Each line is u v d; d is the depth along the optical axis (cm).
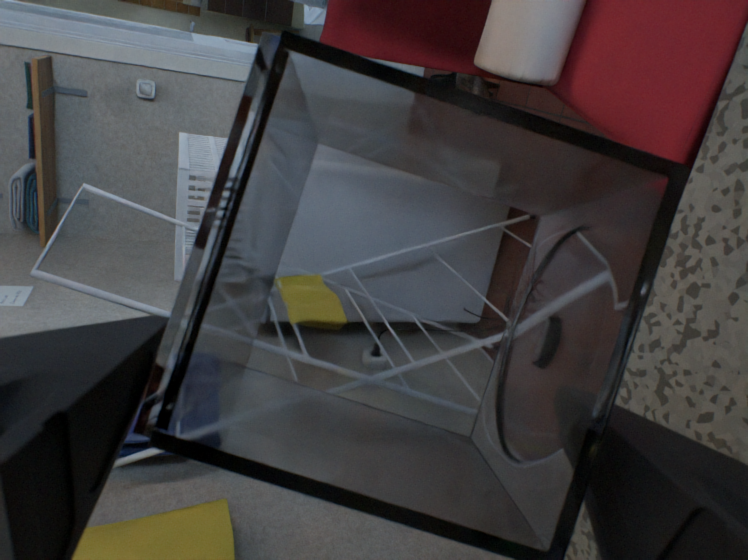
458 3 110.0
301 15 517.3
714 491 9.1
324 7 274.3
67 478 8.0
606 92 94.2
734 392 19.5
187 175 163.1
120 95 223.5
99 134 226.8
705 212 20.8
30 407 7.6
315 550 111.2
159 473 123.1
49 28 214.3
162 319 12.0
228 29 551.6
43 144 204.0
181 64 224.6
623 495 10.2
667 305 22.2
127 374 9.7
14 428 6.6
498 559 116.9
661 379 22.3
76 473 8.2
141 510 113.0
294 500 122.5
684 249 21.6
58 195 231.0
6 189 224.4
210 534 99.0
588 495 11.3
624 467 10.3
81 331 10.3
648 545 9.3
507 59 101.1
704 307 20.7
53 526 7.9
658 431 11.2
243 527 113.4
